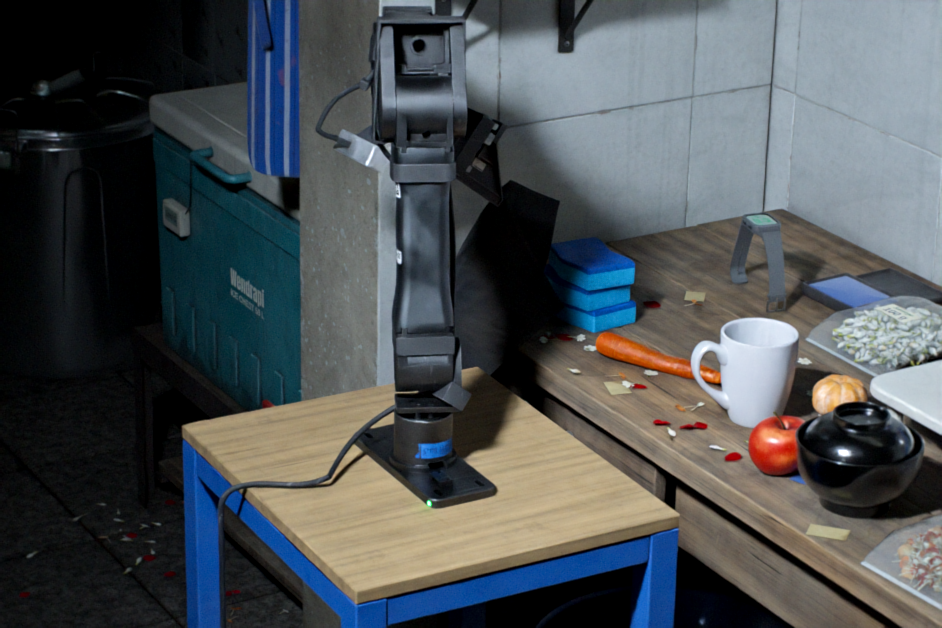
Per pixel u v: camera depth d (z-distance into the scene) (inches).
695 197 133.54
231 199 146.48
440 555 96.83
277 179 141.09
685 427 107.60
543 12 124.57
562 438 107.03
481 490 101.30
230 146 146.06
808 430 100.44
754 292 122.99
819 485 99.29
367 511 100.20
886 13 124.54
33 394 181.86
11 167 176.58
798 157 132.82
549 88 126.29
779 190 134.78
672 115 130.89
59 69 183.09
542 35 125.00
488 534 98.56
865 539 98.51
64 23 221.29
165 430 176.55
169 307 157.65
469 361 116.72
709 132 132.56
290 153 131.08
